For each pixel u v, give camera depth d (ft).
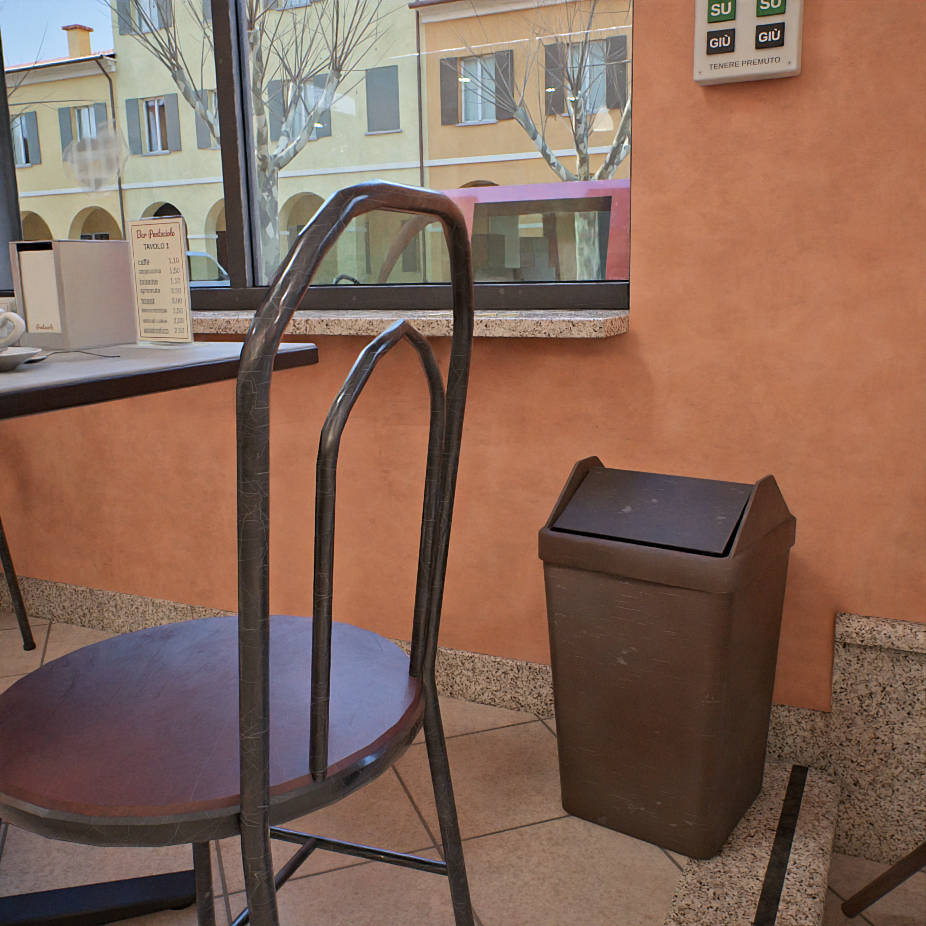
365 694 2.723
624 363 5.202
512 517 5.678
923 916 4.622
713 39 4.548
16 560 7.706
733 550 4.006
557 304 5.888
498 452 5.637
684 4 4.726
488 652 5.928
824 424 4.811
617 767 4.494
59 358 3.445
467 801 4.883
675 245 4.965
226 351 3.604
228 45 6.570
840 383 4.742
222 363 3.371
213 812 2.207
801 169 4.636
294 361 3.784
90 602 7.361
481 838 4.561
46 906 3.912
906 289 4.535
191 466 6.703
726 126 4.747
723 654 4.078
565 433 5.430
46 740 2.490
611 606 4.310
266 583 1.986
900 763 4.900
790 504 4.958
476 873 4.297
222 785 2.265
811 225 4.663
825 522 4.899
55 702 2.712
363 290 6.469
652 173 4.947
